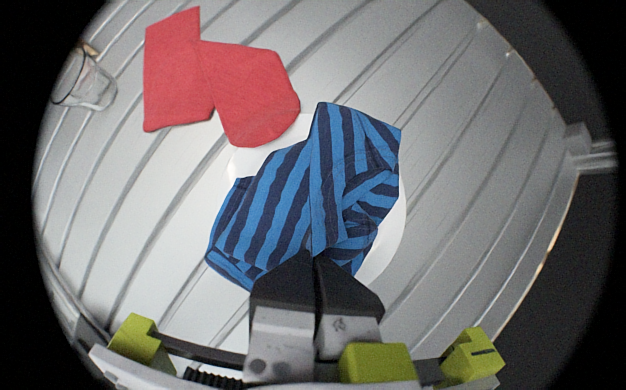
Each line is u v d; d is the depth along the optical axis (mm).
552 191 233
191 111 180
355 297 89
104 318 179
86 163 176
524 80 224
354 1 201
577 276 169
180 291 195
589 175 216
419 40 208
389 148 172
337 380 62
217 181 192
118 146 181
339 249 157
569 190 236
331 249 153
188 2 188
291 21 195
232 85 188
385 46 205
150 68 180
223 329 206
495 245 221
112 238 181
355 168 168
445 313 217
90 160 176
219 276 194
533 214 227
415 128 209
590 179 212
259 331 71
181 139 188
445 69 224
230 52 179
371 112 204
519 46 211
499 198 220
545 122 229
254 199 161
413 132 208
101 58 175
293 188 162
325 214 144
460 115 213
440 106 211
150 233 187
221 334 206
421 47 208
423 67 209
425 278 212
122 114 180
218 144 197
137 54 179
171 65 180
